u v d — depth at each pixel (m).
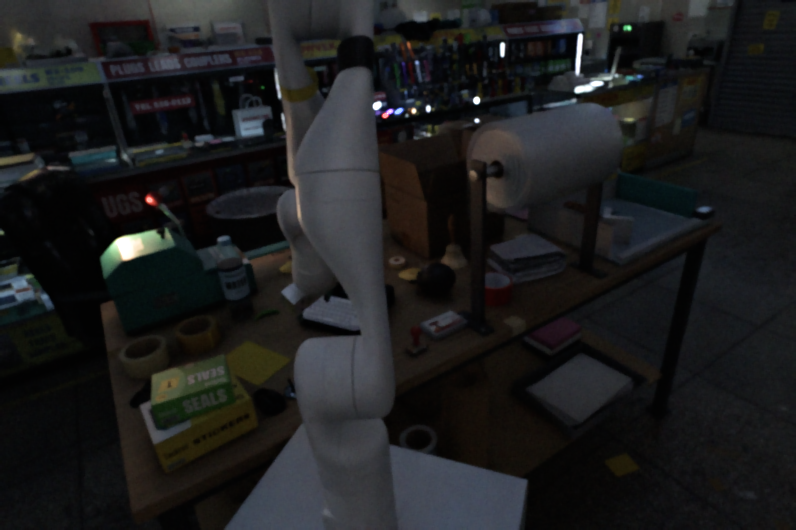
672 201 1.633
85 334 1.849
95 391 2.312
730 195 4.092
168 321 1.239
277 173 2.762
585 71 8.220
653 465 1.752
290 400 0.965
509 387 1.885
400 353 1.080
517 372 1.960
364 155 0.494
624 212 1.696
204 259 1.311
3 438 2.069
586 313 2.653
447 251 1.427
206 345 1.122
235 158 2.602
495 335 1.119
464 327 1.150
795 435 1.831
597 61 7.459
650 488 1.670
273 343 1.143
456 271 1.408
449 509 0.695
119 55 3.620
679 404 2.010
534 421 1.720
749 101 5.864
